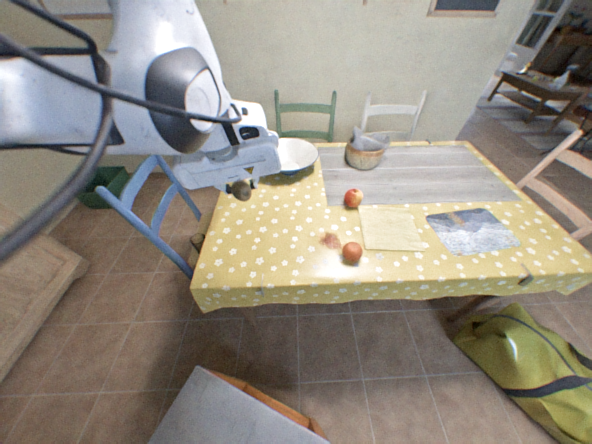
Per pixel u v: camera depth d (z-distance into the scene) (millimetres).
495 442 913
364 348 1153
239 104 332
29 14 1211
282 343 1168
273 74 1503
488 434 930
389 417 968
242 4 1228
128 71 169
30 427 934
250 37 1343
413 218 781
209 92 225
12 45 91
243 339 1180
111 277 1422
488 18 1318
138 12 178
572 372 847
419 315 1270
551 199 993
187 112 157
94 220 1763
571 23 4087
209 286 602
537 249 691
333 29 1331
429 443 912
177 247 1587
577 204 1922
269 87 1565
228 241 707
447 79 1573
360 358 1122
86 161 93
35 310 1145
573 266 650
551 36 4028
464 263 656
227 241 707
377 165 1005
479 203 836
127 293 1350
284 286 611
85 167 91
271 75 1507
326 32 1341
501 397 1015
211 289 604
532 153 2507
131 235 1662
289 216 784
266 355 1129
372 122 1800
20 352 1075
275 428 477
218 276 623
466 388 1038
